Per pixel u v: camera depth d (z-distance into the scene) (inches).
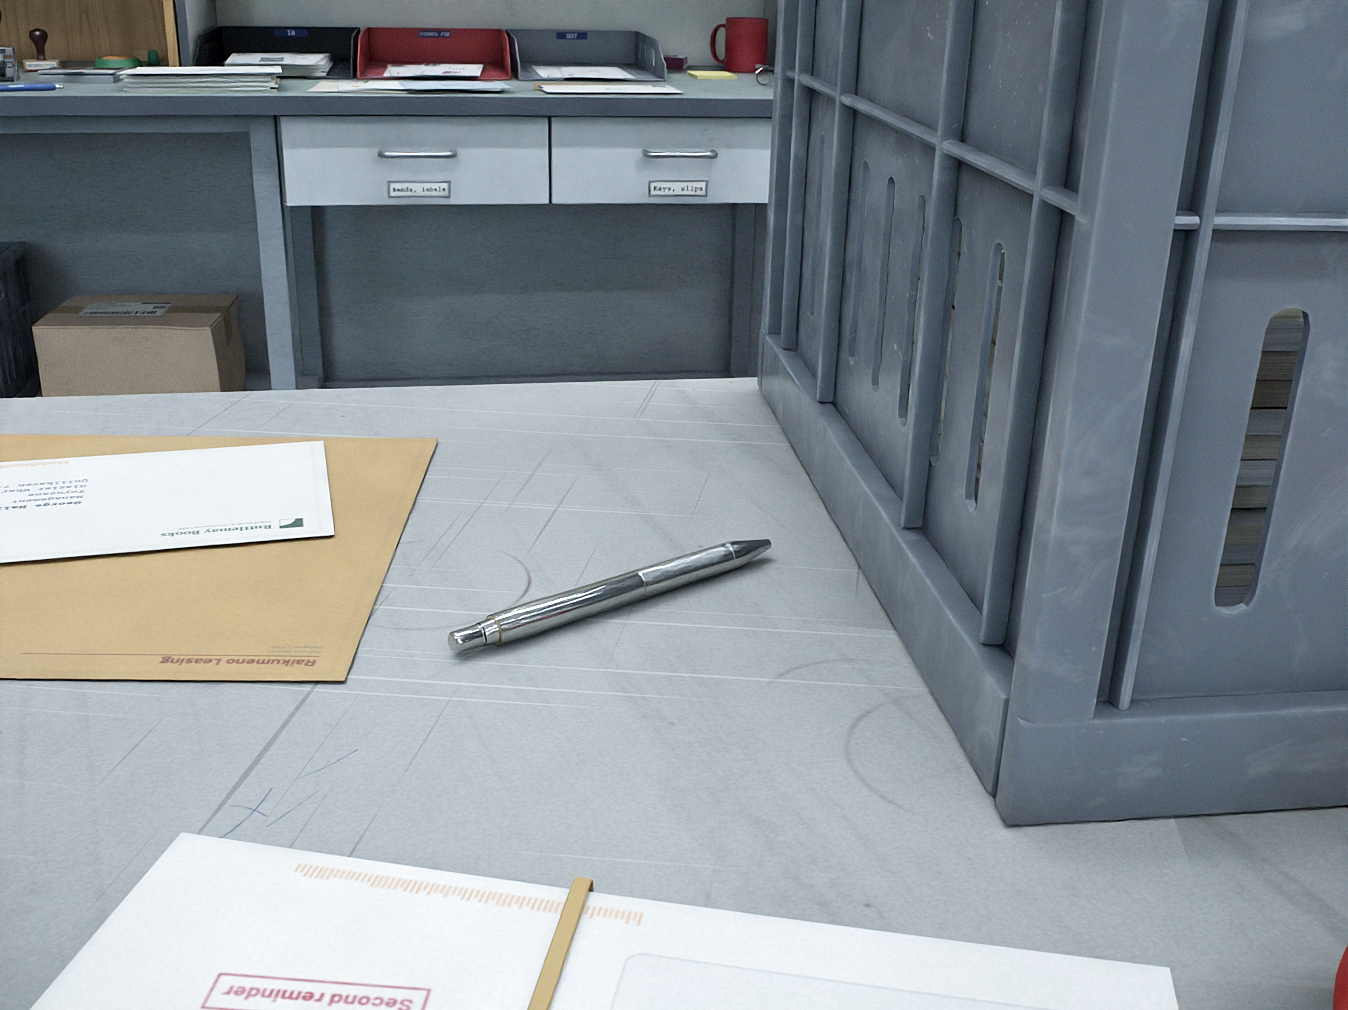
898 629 18.48
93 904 13.01
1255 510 18.08
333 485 22.97
